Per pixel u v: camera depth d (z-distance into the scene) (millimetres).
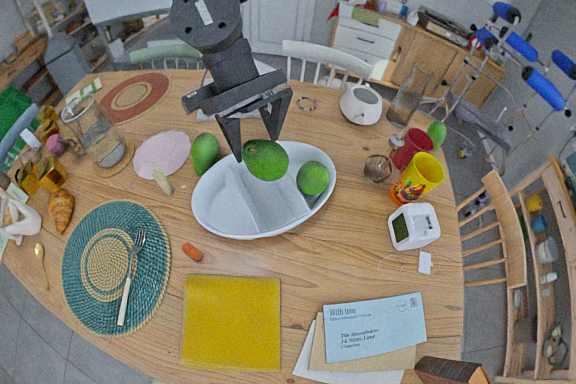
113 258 375
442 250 436
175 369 294
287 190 460
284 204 466
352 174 523
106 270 362
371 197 494
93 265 361
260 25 1897
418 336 336
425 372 272
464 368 204
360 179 517
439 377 235
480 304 1019
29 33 1075
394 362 312
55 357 667
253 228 400
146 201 452
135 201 443
